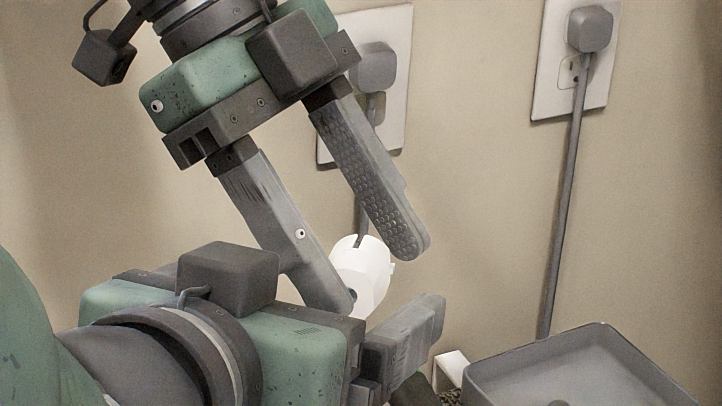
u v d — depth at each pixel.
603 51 1.022
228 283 0.534
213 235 0.954
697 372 1.295
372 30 0.918
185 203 0.929
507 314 1.133
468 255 1.077
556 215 1.098
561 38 0.997
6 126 0.839
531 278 1.123
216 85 0.654
